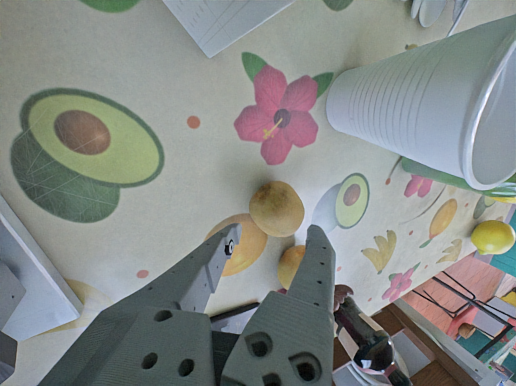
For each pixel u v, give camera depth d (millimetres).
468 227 459
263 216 185
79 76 132
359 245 320
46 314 163
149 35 138
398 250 373
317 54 188
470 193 404
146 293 76
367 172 269
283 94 188
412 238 378
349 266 330
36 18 117
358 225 301
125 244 181
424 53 130
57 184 147
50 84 128
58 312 166
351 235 303
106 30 130
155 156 166
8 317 109
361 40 200
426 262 438
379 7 195
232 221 215
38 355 186
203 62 156
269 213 183
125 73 140
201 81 160
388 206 313
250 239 233
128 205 171
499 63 92
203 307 89
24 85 124
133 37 136
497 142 152
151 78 147
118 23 131
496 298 3943
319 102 206
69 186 151
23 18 115
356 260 332
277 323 50
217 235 109
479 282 3329
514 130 147
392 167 285
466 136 105
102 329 60
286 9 165
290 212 185
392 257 374
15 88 123
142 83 146
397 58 150
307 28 176
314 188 243
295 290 73
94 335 59
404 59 142
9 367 89
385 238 342
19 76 122
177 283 80
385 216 320
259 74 174
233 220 215
